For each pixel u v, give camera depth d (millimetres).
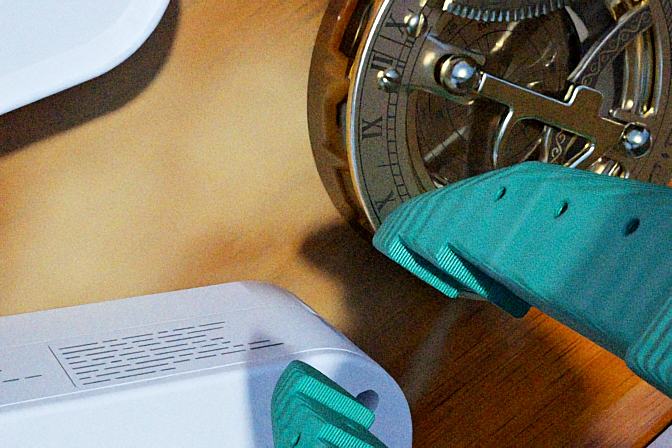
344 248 250
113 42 177
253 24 225
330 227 247
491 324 273
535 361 282
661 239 104
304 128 236
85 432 196
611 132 237
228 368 206
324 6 229
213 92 226
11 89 173
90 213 224
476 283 132
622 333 102
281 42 228
